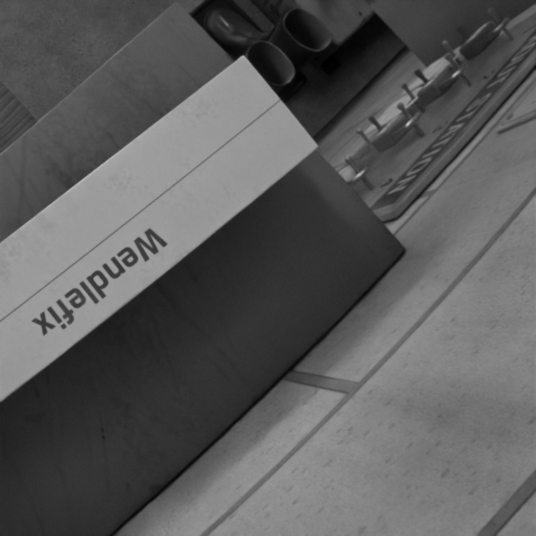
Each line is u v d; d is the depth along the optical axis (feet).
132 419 1.825
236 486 1.477
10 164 1.902
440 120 2.735
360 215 1.895
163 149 1.610
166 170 1.604
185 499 1.639
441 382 1.152
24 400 1.828
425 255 1.750
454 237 1.681
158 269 1.577
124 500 1.798
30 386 1.832
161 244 1.584
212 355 1.846
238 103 1.625
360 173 2.706
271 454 1.481
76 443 1.816
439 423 1.048
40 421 1.822
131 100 1.927
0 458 1.809
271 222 1.891
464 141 2.262
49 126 1.916
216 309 1.861
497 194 1.666
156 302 1.862
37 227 1.586
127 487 1.803
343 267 1.878
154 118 1.921
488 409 0.966
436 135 2.576
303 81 7.611
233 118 1.621
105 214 1.591
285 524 1.167
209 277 1.871
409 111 3.544
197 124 1.618
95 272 1.575
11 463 1.808
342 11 6.994
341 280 1.873
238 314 1.860
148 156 1.608
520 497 0.753
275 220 1.891
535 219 1.361
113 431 1.820
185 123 1.618
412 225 2.057
